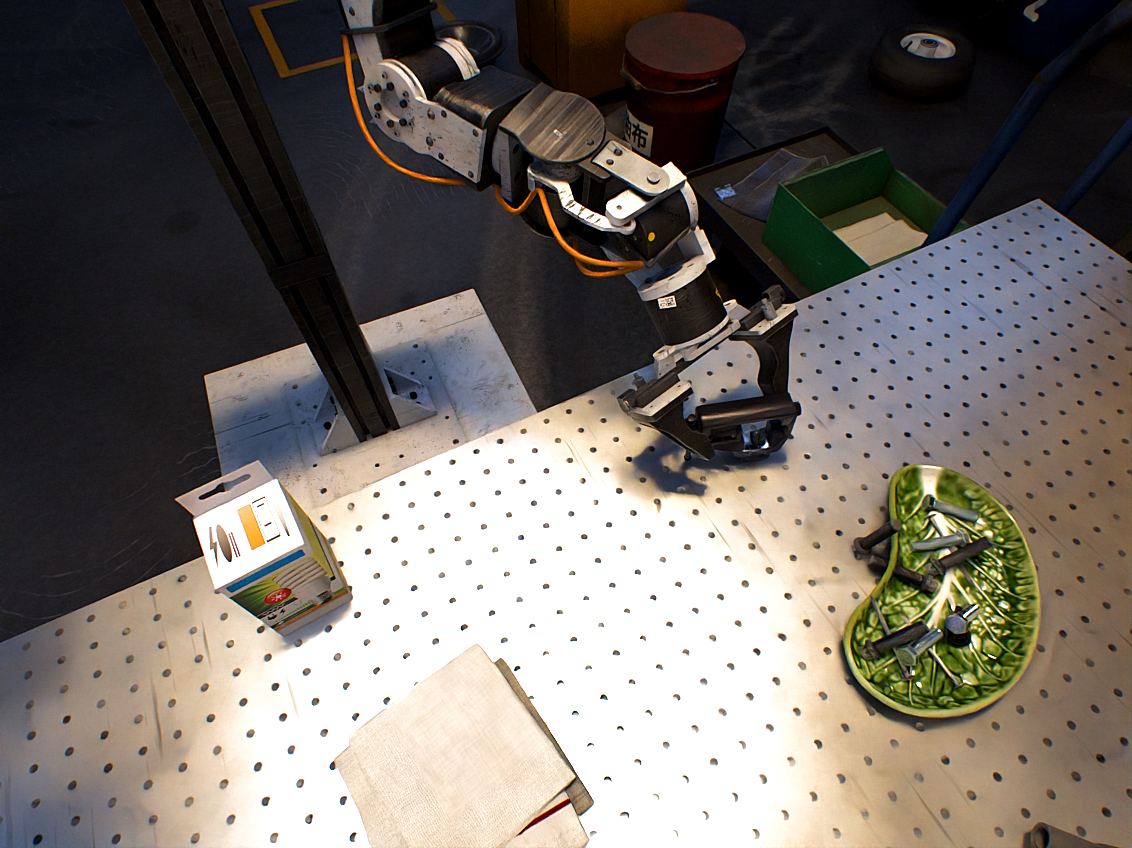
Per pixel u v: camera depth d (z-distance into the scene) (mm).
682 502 585
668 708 492
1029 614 504
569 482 598
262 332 1674
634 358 1603
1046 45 2258
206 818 459
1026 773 463
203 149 527
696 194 1593
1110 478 589
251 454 918
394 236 1863
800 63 2315
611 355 1610
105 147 2126
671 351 513
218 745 484
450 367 995
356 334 751
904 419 628
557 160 454
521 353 1619
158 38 458
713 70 1612
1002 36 2387
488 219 1895
